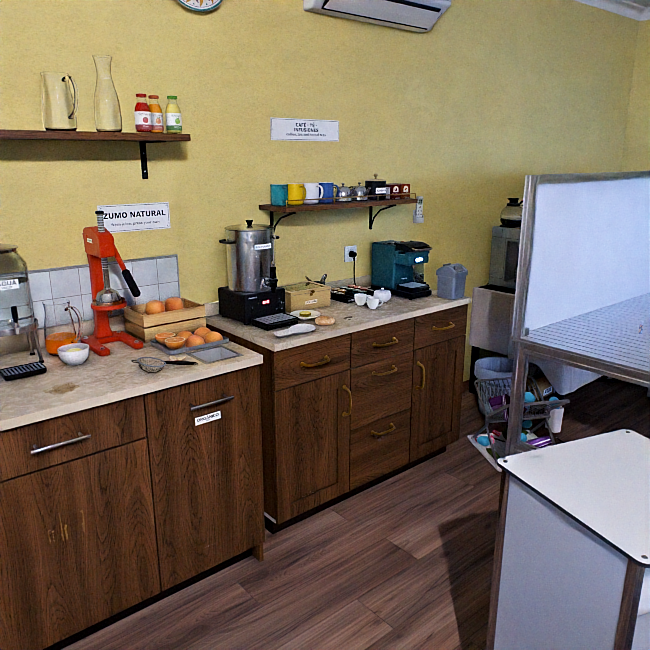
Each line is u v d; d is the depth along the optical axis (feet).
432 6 9.885
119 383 6.249
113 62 7.377
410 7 9.564
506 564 4.909
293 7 8.842
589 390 13.854
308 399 8.212
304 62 9.164
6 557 5.731
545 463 4.772
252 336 7.906
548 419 10.949
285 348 7.657
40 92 6.929
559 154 14.343
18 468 5.630
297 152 9.428
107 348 7.180
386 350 9.004
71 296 7.611
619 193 10.603
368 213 10.693
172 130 7.501
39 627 6.097
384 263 10.154
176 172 8.202
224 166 8.654
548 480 4.522
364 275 10.952
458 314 9.987
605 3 14.169
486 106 12.200
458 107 11.655
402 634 6.790
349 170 10.197
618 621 3.860
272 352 7.634
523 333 9.291
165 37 7.724
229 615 7.076
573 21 13.565
